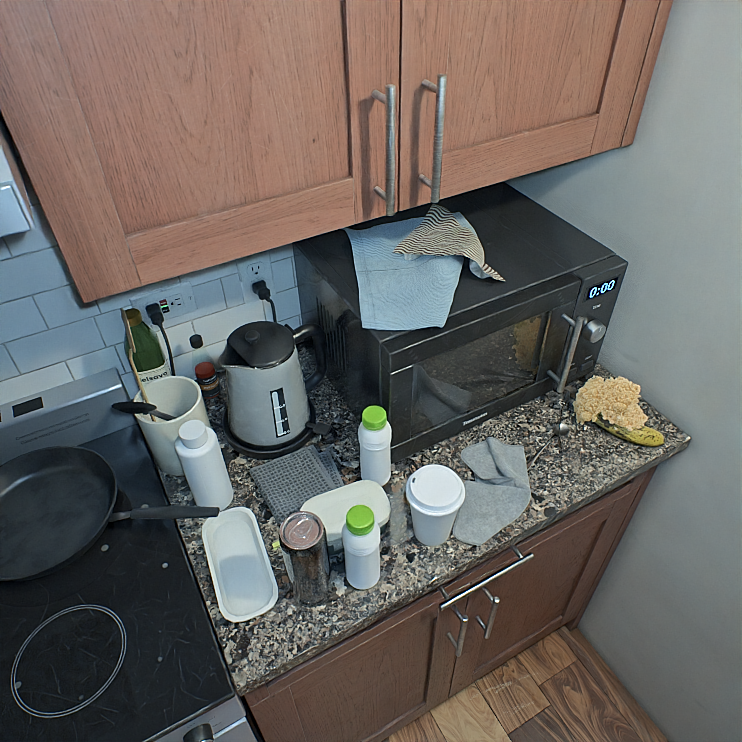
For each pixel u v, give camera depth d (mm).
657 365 1168
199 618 909
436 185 827
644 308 1147
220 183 727
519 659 1736
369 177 818
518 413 1204
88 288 717
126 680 846
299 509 1027
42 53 558
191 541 1004
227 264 1159
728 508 1135
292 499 1048
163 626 901
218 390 1236
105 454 1142
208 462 956
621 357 1247
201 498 1012
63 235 666
